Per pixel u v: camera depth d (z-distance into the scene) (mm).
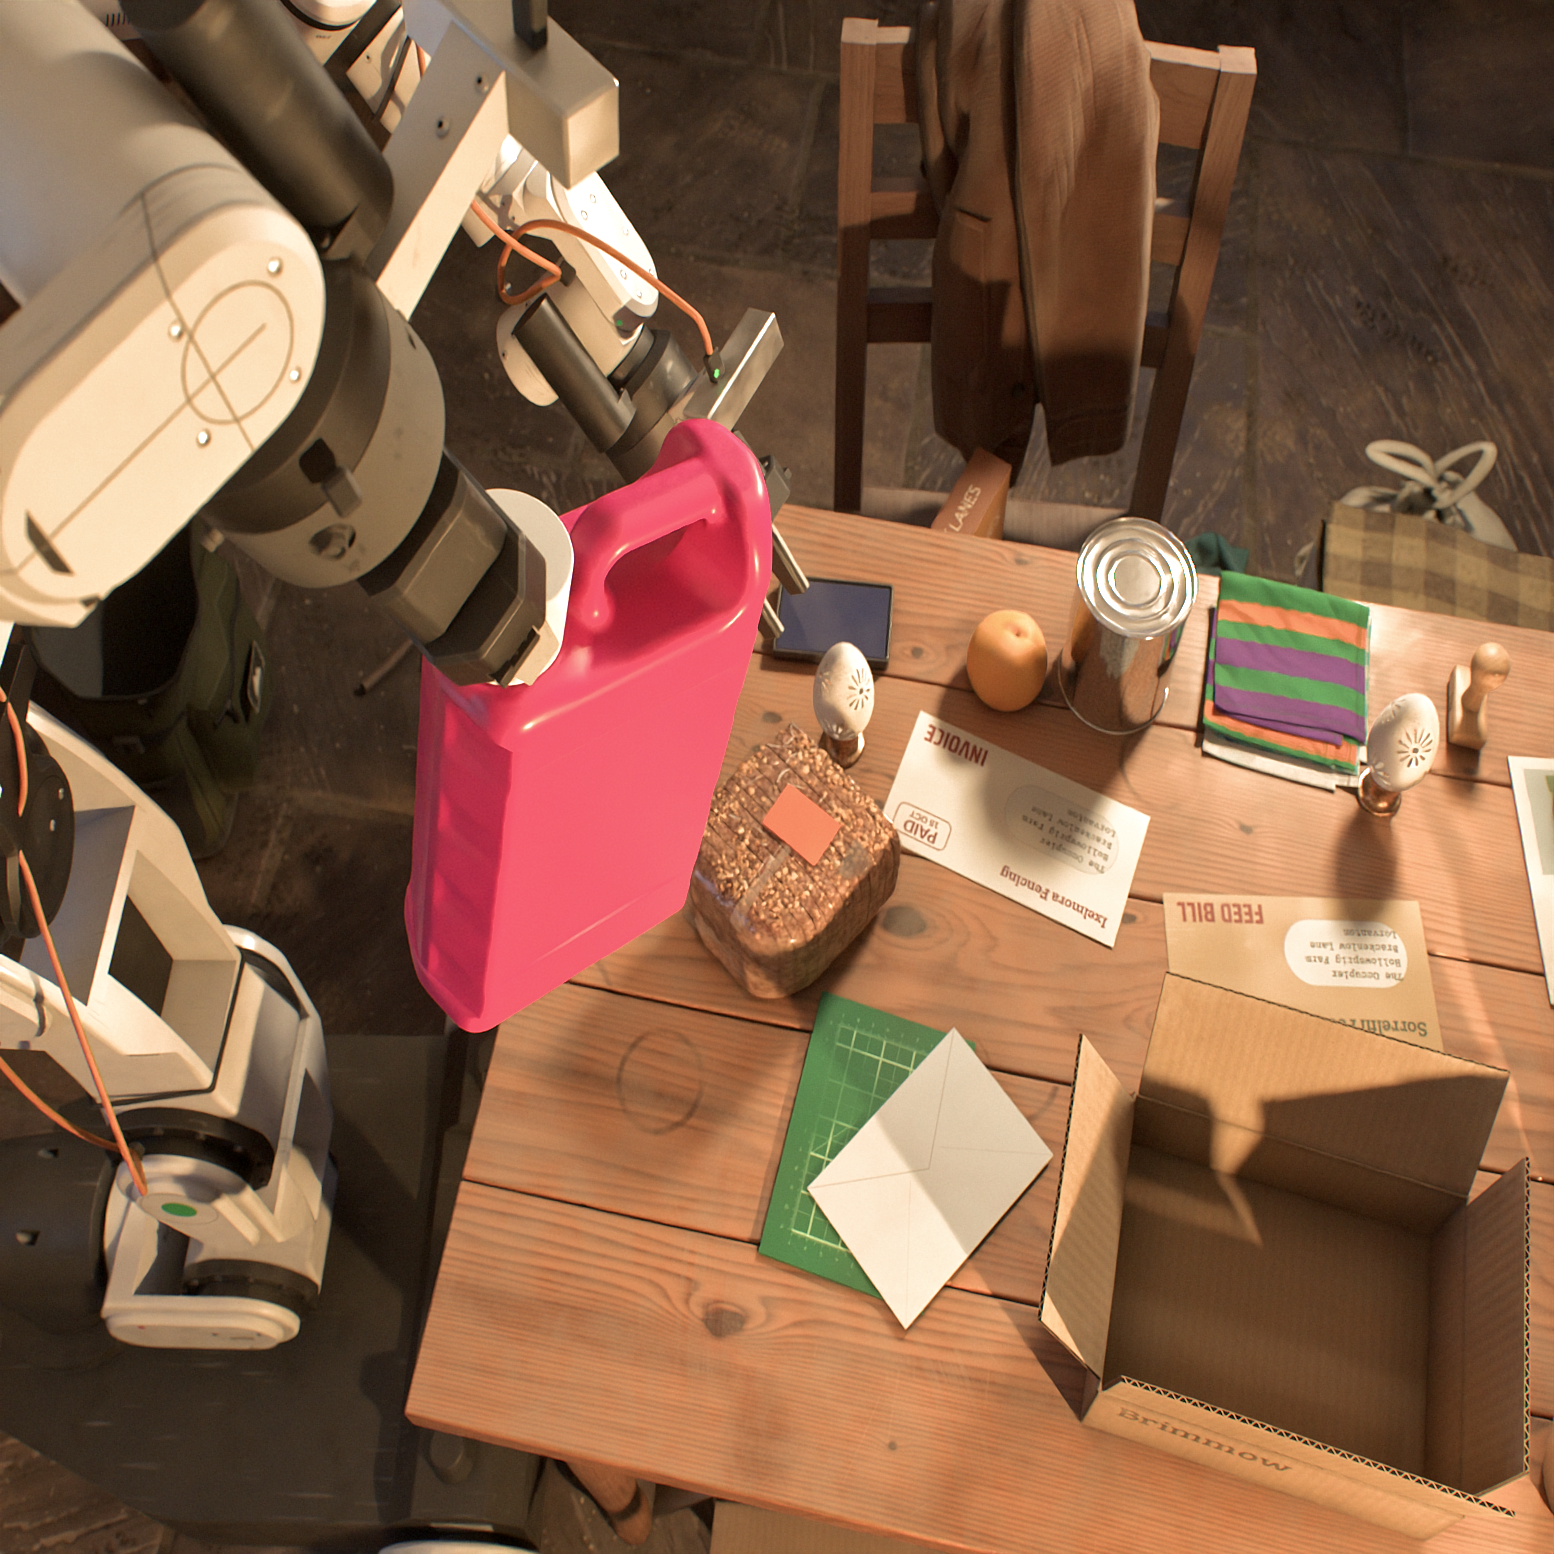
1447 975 1204
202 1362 1648
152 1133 1226
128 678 2092
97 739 1920
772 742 1179
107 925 1076
